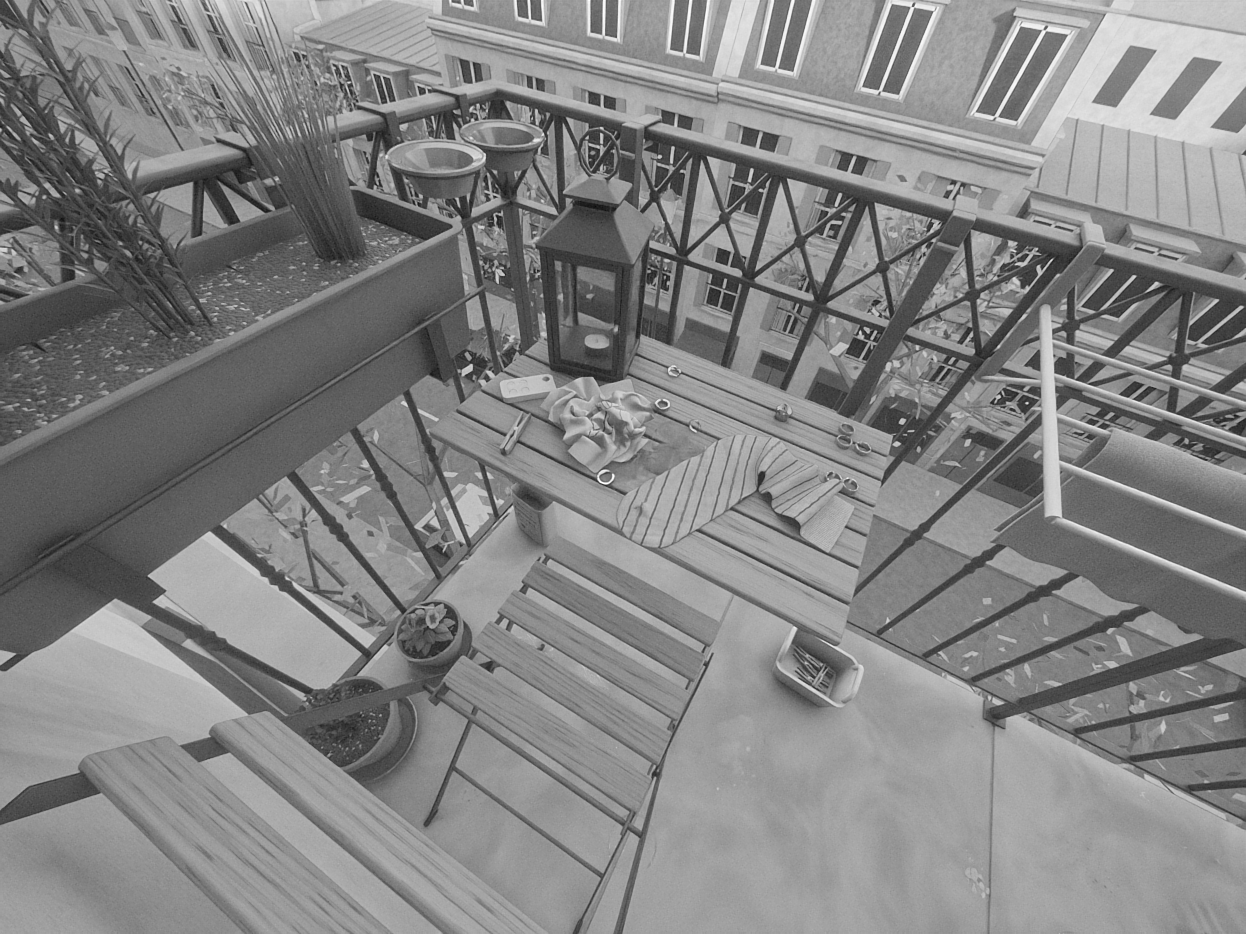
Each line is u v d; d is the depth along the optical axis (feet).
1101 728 3.220
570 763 2.039
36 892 0.882
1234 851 3.290
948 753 3.536
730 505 1.837
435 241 1.534
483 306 2.820
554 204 2.517
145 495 1.091
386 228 1.728
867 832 3.177
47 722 1.460
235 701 3.401
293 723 1.486
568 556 2.683
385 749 3.032
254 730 1.300
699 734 3.469
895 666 3.926
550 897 2.830
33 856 0.954
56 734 1.431
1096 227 1.618
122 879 1.060
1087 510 1.415
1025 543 1.604
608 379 2.238
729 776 3.315
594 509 1.786
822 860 3.060
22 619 1.032
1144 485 1.294
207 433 1.197
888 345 2.034
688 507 1.815
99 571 1.078
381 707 3.001
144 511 1.151
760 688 3.717
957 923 2.918
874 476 2.030
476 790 3.134
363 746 2.858
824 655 3.791
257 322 1.188
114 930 0.920
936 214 1.712
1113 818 3.356
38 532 0.986
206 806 1.017
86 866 1.024
